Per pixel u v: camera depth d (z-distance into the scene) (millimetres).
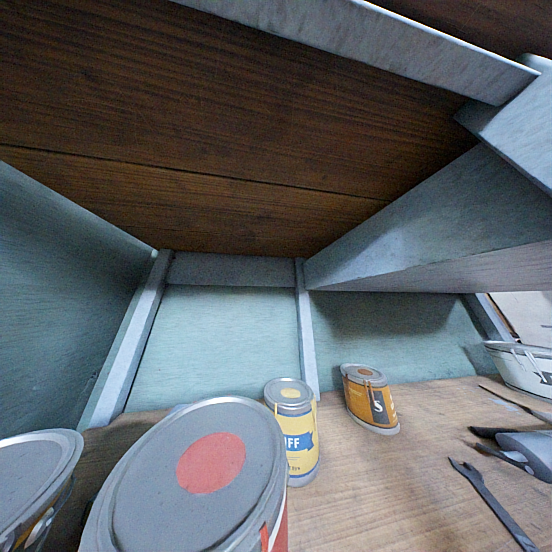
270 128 153
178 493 108
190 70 115
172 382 391
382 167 196
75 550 154
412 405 375
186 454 135
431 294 678
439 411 355
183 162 191
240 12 77
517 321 1200
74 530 168
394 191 239
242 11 77
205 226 354
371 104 134
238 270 533
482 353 590
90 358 348
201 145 170
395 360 518
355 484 212
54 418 288
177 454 135
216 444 144
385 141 165
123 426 307
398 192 241
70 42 103
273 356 458
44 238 254
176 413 181
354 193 244
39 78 120
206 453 136
